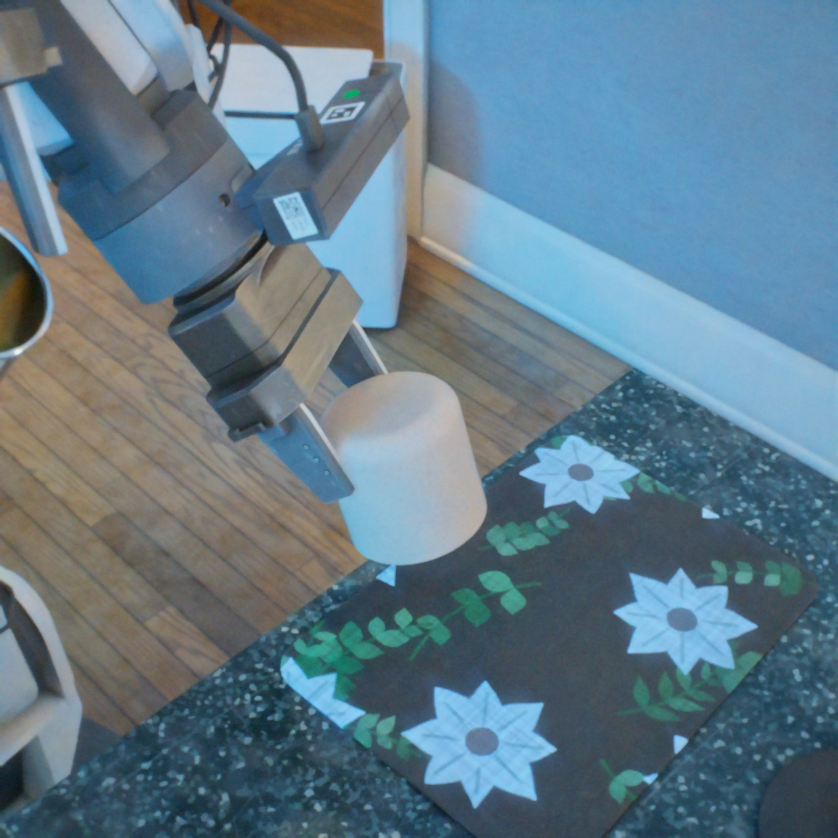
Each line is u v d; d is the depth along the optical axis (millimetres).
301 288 645
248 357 615
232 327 606
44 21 520
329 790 639
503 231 2457
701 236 2121
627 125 2121
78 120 537
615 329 2360
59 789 638
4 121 423
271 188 529
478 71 2319
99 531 2026
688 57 1963
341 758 654
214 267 595
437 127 2478
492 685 687
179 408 2257
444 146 2490
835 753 650
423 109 2458
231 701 681
